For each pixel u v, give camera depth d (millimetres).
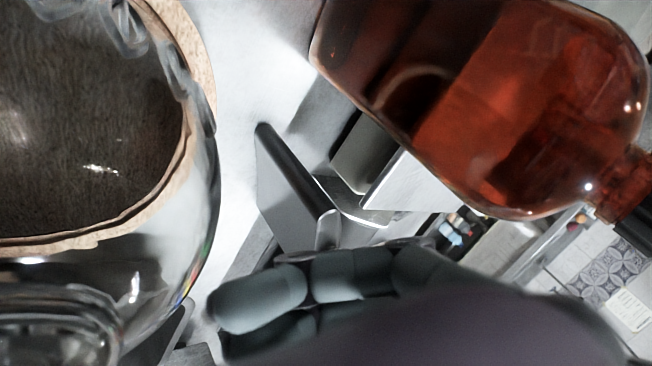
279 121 250
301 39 214
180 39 155
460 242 2786
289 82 232
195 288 327
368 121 277
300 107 252
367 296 92
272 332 84
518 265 2309
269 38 202
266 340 81
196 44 161
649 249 103
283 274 87
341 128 294
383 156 267
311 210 194
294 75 230
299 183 204
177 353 351
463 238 3285
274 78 223
